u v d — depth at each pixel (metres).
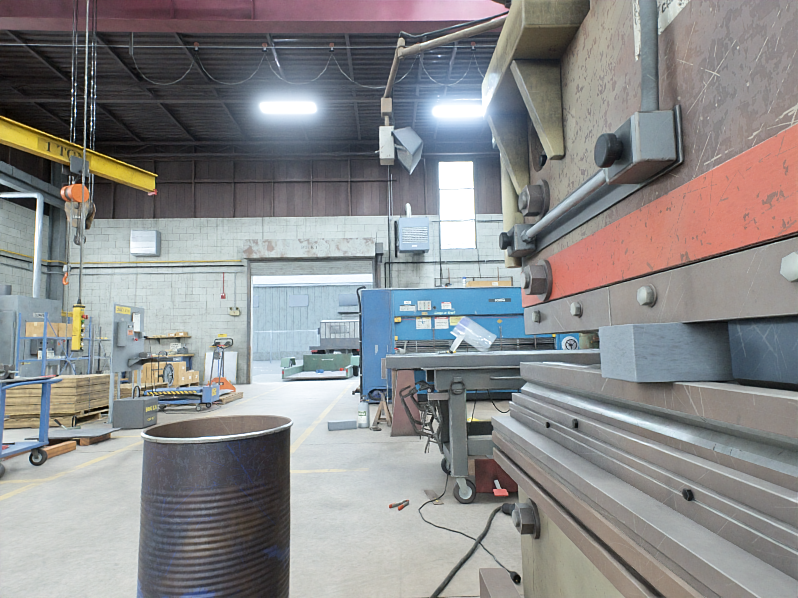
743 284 0.618
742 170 0.612
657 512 0.673
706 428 0.698
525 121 1.504
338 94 12.223
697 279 0.706
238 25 6.838
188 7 6.871
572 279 1.156
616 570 0.731
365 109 13.001
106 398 7.611
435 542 2.508
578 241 1.117
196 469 1.269
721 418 0.637
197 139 14.594
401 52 2.177
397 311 8.625
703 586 0.541
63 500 3.420
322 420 6.720
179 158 14.657
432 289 8.676
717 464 0.639
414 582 2.097
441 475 3.772
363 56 10.596
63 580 2.227
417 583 2.088
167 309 14.215
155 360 14.068
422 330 8.642
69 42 10.041
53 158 4.646
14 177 11.926
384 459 4.338
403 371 5.491
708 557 0.536
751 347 0.646
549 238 1.304
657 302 0.808
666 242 0.773
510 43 1.204
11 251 12.661
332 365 17.894
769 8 0.576
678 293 0.751
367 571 2.207
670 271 0.771
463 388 3.116
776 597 0.455
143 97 11.228
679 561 0.574
